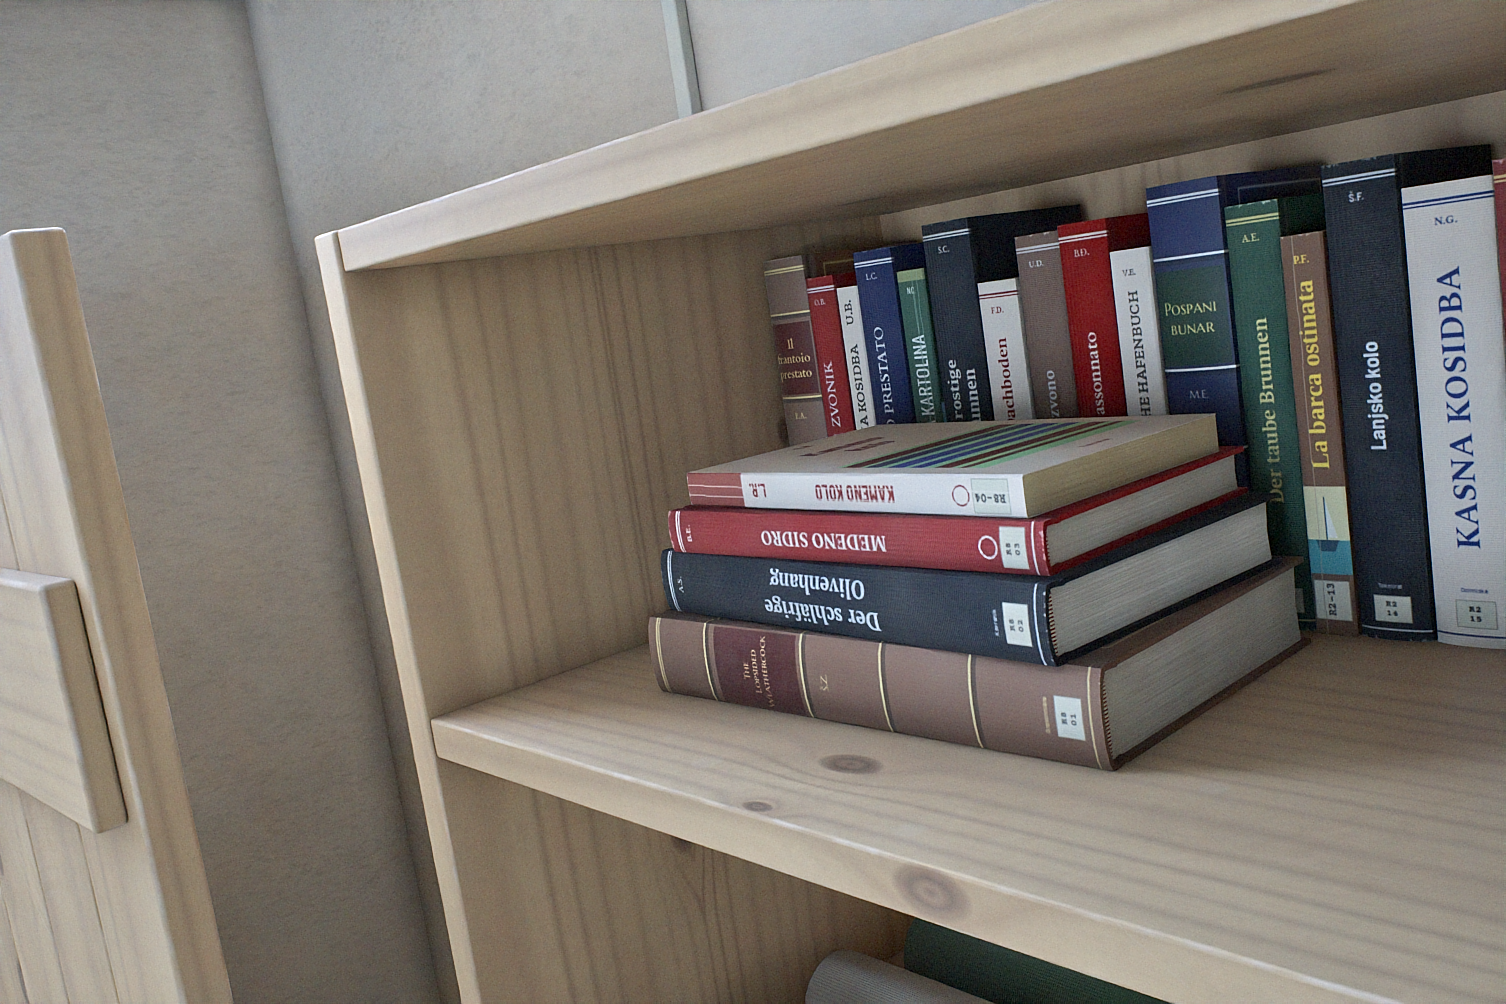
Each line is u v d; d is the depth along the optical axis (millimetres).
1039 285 655
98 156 1436
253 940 1549
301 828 1586
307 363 1589
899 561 522
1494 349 507
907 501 520
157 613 1477
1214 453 554
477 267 675
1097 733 460
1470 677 501
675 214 574
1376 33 321
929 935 804
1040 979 740
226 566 1527
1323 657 548
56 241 595
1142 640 481
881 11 847
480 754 625
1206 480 548
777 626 581
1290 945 336
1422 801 404
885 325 730
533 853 699
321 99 1445
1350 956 326
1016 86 331
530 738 602
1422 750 441
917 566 516
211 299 1515
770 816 470
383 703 1650
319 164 1480
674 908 761
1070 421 602
